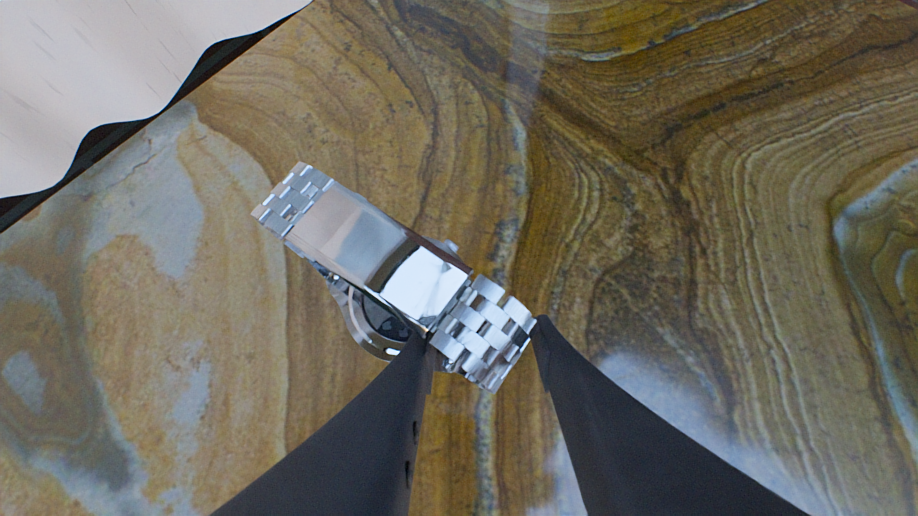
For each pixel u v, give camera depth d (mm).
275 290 275
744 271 273
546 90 322
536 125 312
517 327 110
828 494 232
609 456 73
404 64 333
